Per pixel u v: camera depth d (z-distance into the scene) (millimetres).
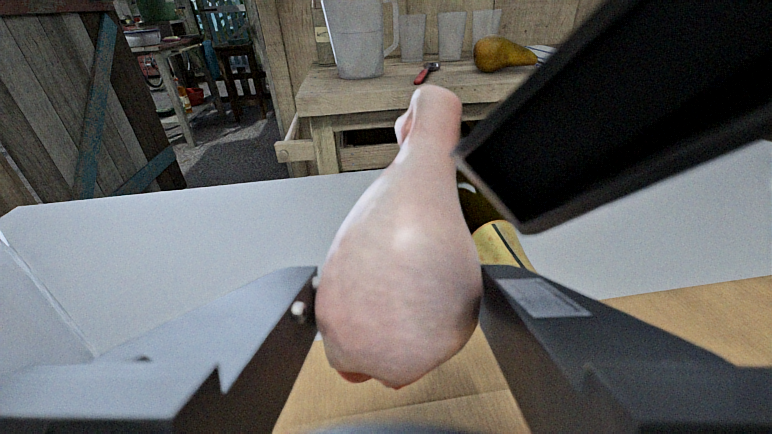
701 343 281
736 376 52
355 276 104
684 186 502
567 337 75
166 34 2866
